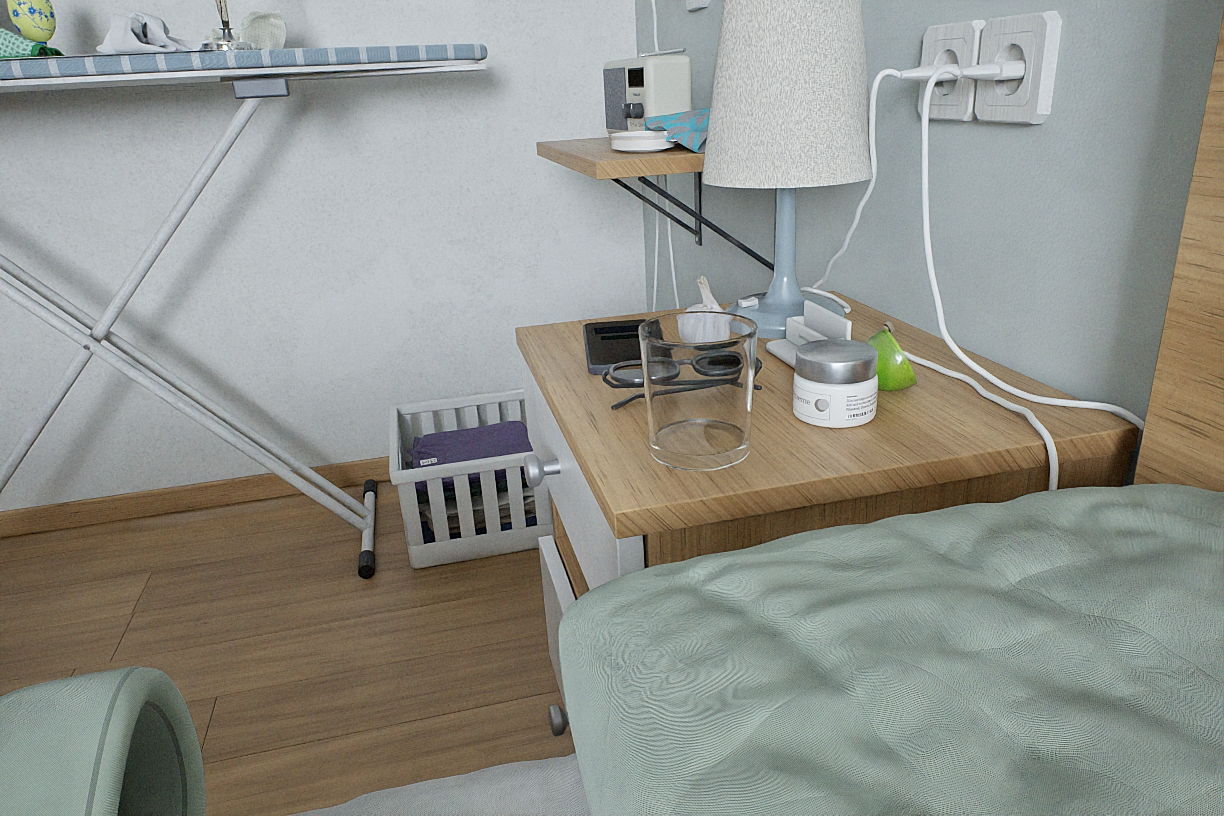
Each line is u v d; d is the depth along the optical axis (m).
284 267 1.700
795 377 0.641
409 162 1.688
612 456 0.601
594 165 1.027
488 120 1.697
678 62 1.226
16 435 1.687
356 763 1.099
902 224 0.880
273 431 1.808
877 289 0.945
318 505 1.803
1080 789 0.221
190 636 1.382
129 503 1.775
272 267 1.694
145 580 1.554
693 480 0.559
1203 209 0.496
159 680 0.286
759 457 0.587
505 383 1.896
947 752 0.241
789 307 0.862
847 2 0.743
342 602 1.452
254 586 1.515
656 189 1.104
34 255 1.586
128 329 1.669
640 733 0.287
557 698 1.195
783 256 0.865
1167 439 0.542
